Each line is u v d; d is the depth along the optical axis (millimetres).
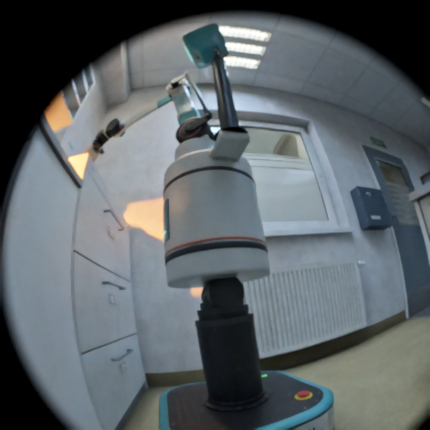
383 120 2404
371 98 1998
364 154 2067
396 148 2395
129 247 1280
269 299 1352
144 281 1302
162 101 850
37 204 313
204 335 541
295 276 1424
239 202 552
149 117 1585
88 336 548
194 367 1247
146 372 1168
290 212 1796
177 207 543
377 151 2176
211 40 601
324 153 1921
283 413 418
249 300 1332
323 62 1546
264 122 1998
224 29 1131
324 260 1614
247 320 559
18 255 246
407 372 696
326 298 1449
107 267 844
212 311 548
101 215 791
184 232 521
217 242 504
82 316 537
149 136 1539
